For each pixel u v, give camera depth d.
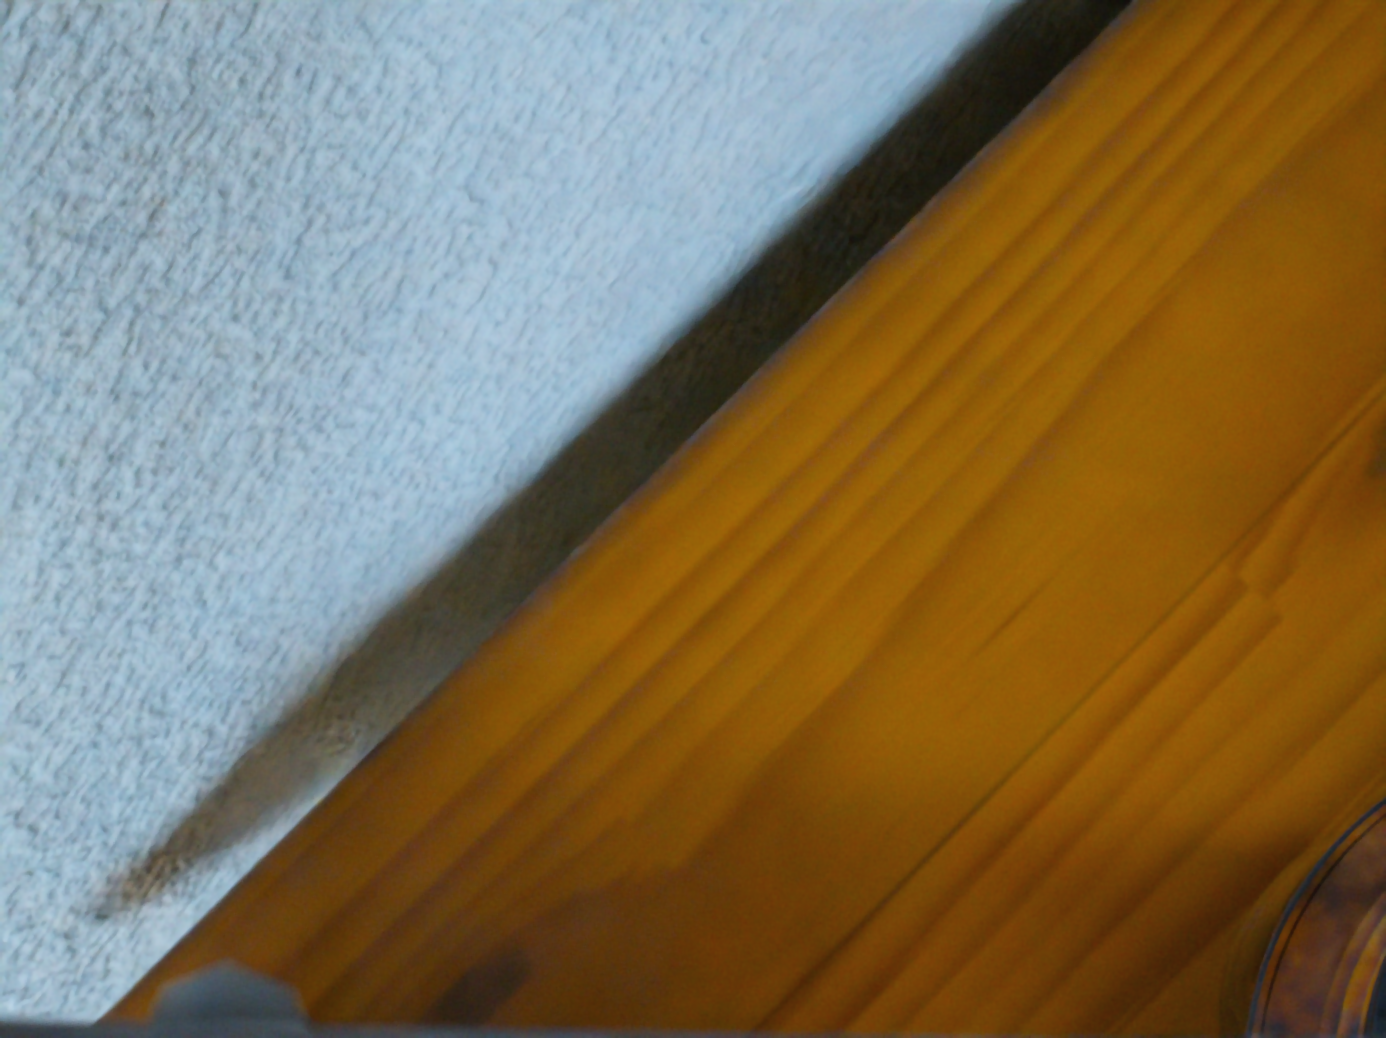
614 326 0.616
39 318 0.445
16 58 0.393
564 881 0.593
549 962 0.590
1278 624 0.589
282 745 0.645
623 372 0.638
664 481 0.612
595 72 0.526
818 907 0.586
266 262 0.486
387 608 0.634
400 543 0.614
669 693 0.600
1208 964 0.575
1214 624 0.591
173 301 0.472
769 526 0.606
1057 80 0.626
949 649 0.596
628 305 0.614
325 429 0.548
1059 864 0.583
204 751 0.614
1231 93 0.617
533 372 0.602
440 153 0.504
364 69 0.465
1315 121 0.613
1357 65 0.615
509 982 0.590
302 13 0.439
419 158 0.500
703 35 0.548
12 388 0.454
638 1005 0.586
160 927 0.669
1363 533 0.591
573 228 0.566
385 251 0.515
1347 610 0.588
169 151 0.439
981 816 0.587
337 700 0.650
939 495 0.603
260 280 0.489
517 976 0.590
